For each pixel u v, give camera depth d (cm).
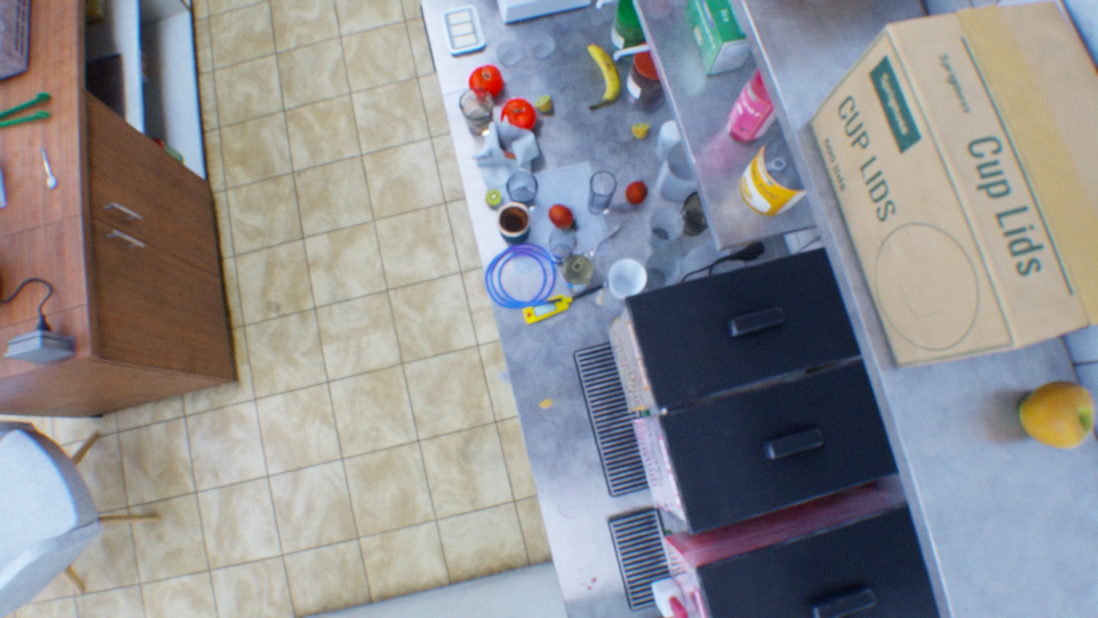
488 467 227.5
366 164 253.5
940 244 49.7
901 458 60.1
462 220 247.9
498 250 151.5
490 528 222.9
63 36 167.2
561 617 151.5
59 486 182.2
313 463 228.3
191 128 247.7
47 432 231.1
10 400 169.6
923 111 47.9
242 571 219.9
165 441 230.3
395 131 256.6
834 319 88.3
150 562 220.5
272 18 269.6
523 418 142.9
